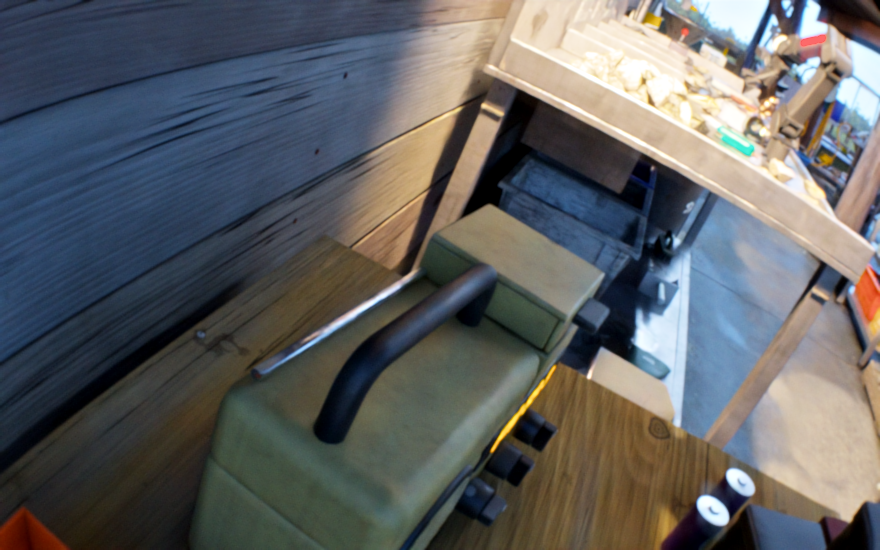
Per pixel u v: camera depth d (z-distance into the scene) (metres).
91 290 0.502
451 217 1.335
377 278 0.762
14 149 0.347
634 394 1.644
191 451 0.477
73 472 0.416
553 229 1.931
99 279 0.506
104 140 0.430
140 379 0.512
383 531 0.310
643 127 1.135
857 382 3.189
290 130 0.700
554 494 0.580
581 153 1.801
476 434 0.377
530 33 1.293
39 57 0.328
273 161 0.700
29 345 0.456
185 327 0.698
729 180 1.115
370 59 0.794
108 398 0.483
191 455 0.474
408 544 0.344
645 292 2.272
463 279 0.398
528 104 2.117
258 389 0.337
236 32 0.512
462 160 1.287
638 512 0.596
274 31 0.564
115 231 0.497
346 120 0.827
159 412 0.494
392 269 1.506
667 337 2.076
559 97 1.166
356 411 0.321
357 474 0.317
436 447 0.350
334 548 0.326
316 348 0.379
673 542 0.548
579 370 1.725
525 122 2.198
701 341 2.813
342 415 0.318
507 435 0.549
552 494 0.579
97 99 0.401
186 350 0.559
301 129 0.723
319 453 0.320
